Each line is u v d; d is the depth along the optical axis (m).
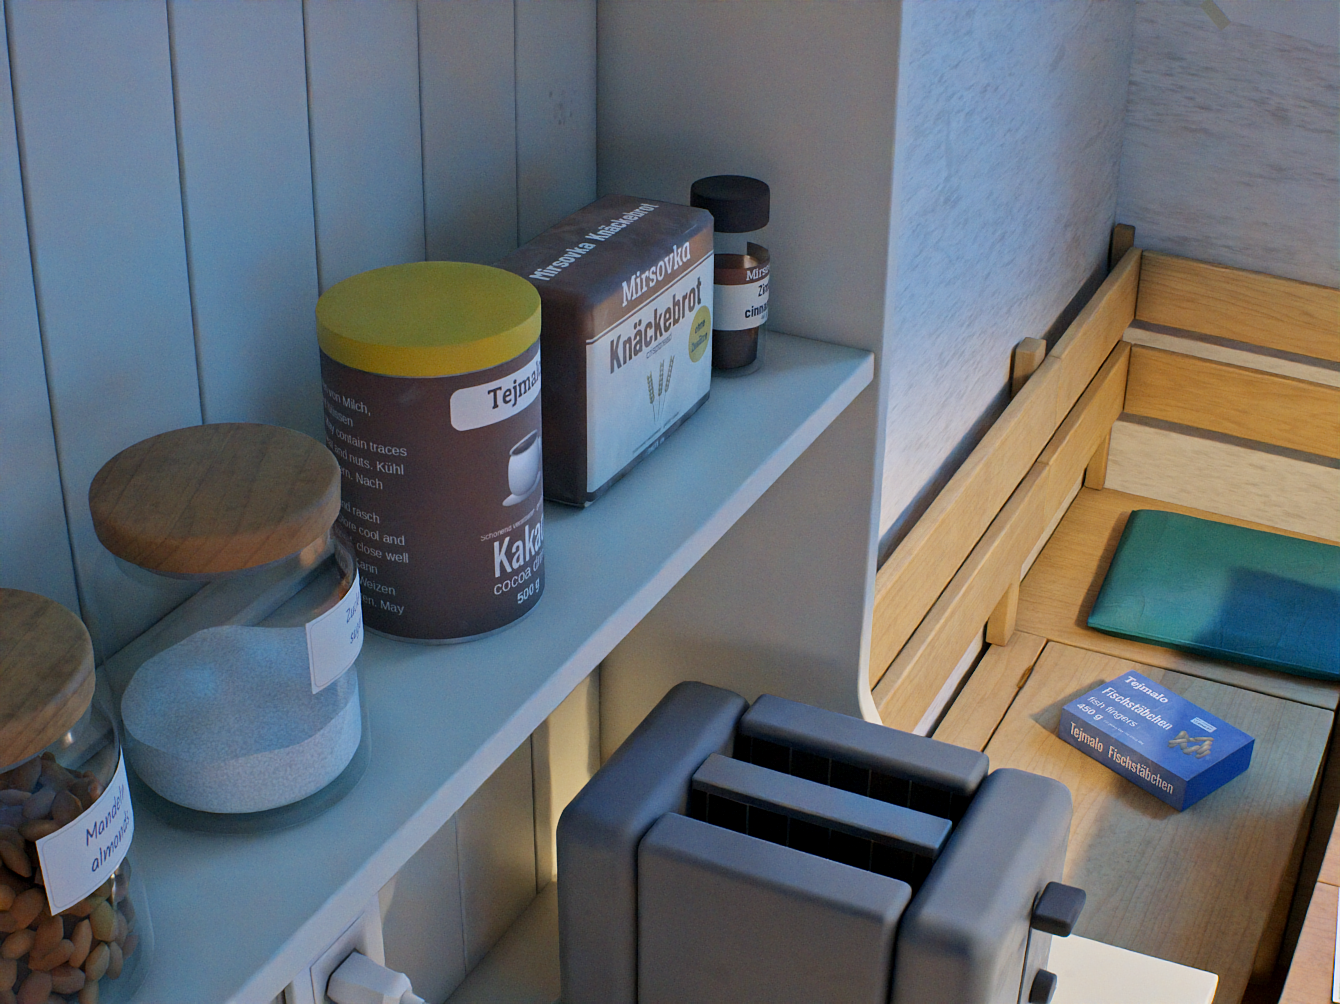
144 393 0.805
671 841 1.054
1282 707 2.289
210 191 0.814
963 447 2.127
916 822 1.074
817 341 1.126
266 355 0.881
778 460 1.006
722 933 1.054
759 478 0.986
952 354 2.004
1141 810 2.111
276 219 0.863
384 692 0.802
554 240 0.944
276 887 0.689
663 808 1.090
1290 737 2.233
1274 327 2.528
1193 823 2.089
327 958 1.031
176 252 0.803
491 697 0.800
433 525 0.806
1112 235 2.625
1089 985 1.225
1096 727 2.176
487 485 0.806
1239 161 2.502
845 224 1.088
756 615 1.236
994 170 2.001
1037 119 2.121
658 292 0.946
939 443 2.033
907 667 1.924
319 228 0.897
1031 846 1.055
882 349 1.114
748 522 1.207
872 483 1.156
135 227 0.774
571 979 1.127
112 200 0.757
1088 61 2.289
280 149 0.853
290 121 0.855
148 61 0.755
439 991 1.194
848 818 1.077
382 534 0.812
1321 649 2.340
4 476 0.735
